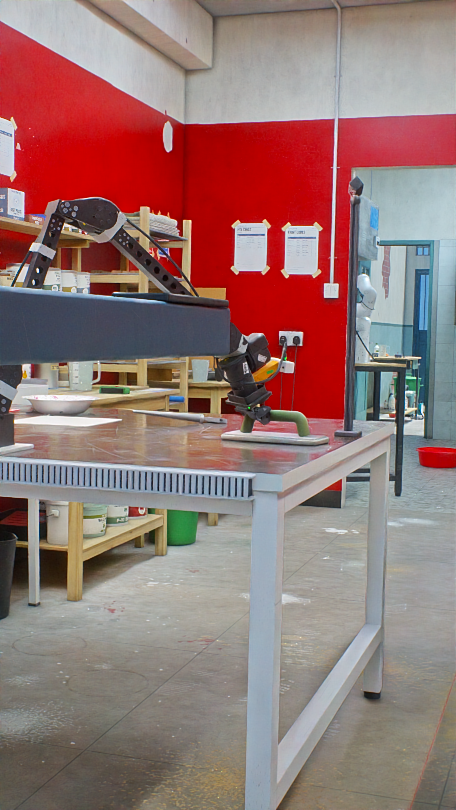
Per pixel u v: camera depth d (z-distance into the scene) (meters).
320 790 2.519
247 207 6.700
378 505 3.121
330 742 2.817
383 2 6.325
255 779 1.977
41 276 2.212
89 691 3.172
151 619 3.979
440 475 8.316
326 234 6.555
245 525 5.969
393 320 15.157
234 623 3.948
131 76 5.958
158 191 6.417
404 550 5.371
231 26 6.664
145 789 2.503
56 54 5.097
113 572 4.737
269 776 1.968
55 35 5.079
